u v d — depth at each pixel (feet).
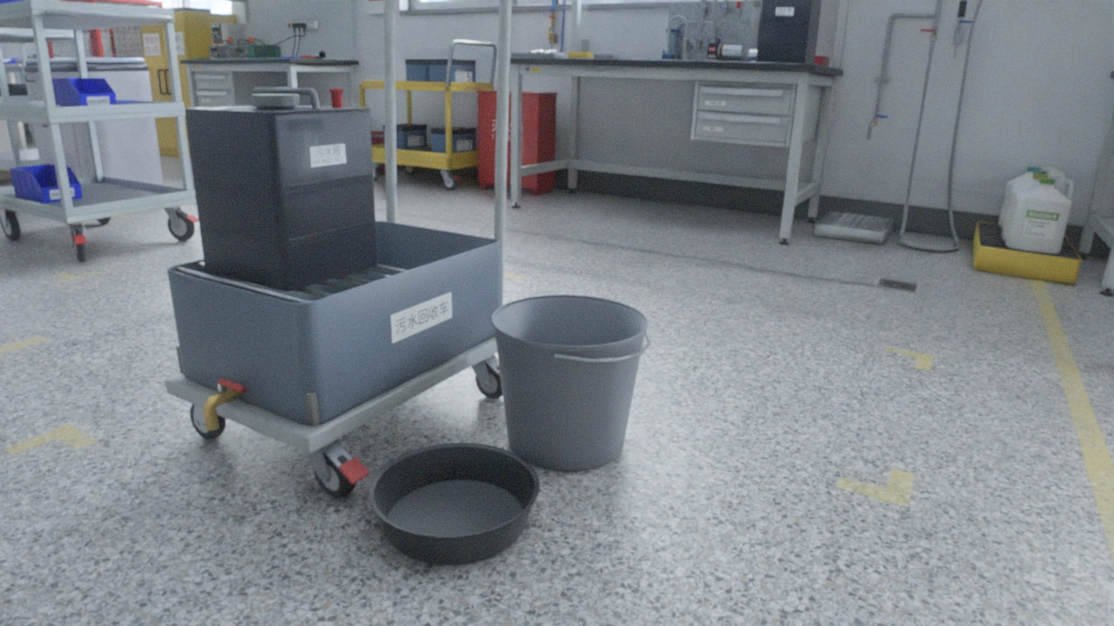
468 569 3.178
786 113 9.384
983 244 8.763
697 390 5.106
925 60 10.270
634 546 3.372
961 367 5.650
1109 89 9.202
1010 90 9.818
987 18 9.715
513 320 4.338
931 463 4.173
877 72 10.650
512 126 11.503
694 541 3.419
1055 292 7.916
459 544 3.114
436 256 4.960
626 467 4.066
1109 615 2.920
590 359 3.649
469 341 4.484
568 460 3.962
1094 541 3.433
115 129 10.487
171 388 3.933
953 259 9.319
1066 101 9.502
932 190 10.710
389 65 4.833
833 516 3.639
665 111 12.548
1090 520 3.609
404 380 3.988
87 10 7.134
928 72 9.993
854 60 10.768
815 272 8.417
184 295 3.717
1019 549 3.376
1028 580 3.152
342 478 3.567
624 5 12.335
